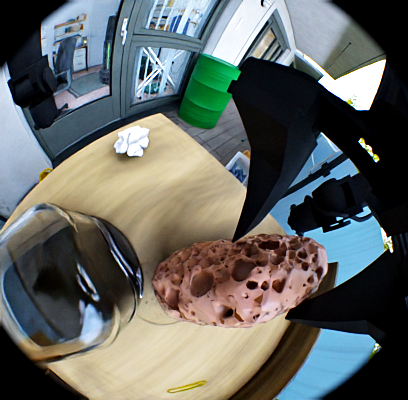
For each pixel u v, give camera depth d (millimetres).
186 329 102
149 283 116
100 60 1720
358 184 99
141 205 148
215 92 1155
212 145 1549
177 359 76
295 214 217
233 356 92
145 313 98
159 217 150
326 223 146
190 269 69
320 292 139
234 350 98
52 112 114
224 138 1707
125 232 129
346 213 110
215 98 1228
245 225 67
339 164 394
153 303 107
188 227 157
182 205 166
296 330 113
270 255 57
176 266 78
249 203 60
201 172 199
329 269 159
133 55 645
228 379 64
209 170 206
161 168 177
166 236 144
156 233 141
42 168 597
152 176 168
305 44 1051
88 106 761
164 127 213
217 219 176
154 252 132
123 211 137
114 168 152
